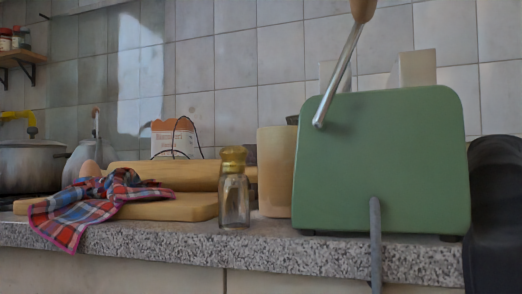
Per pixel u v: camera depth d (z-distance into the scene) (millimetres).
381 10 880
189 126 907
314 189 320
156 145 897
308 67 941
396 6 868
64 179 872
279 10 975
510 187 302
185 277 389
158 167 639
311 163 322
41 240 430
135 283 412
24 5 1341
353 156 309
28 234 438
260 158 449
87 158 876
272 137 433
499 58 787
